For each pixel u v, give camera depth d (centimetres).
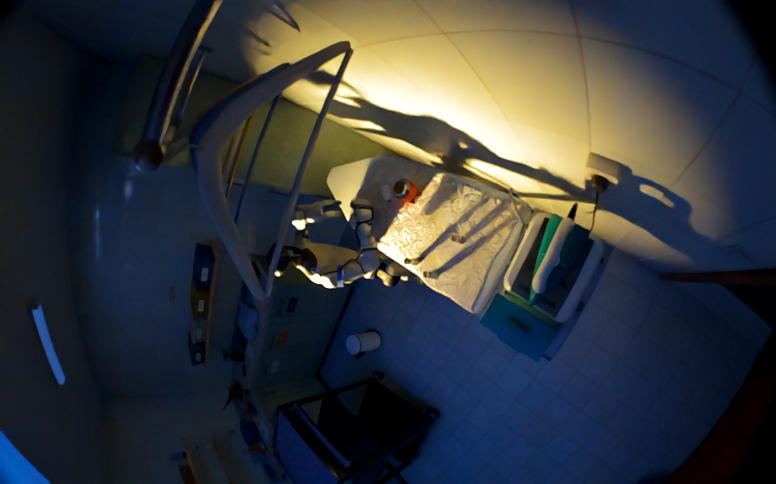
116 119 103.7
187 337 206.5
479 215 85.1
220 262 202.5
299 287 206.3
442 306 189.0
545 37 20.1
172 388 212.6
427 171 101.7
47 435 37.7
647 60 12.0
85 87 76.4
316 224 250.5
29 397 35.0
